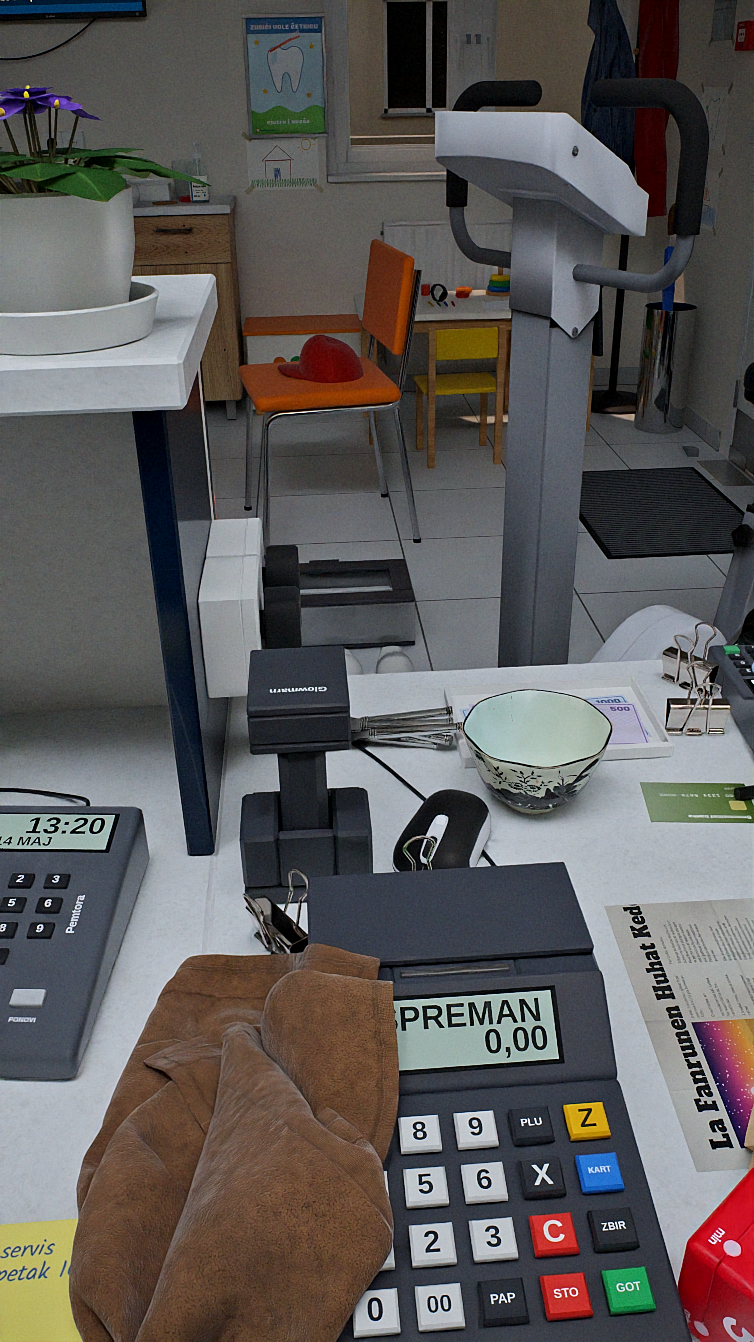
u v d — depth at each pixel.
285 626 0.801
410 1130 0.524
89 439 0.871
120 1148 0.531
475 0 4.286
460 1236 0.488
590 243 1.365
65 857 0.720
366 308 3.304
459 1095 0.547
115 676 0.977
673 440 4.195
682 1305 0.465
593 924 0.725
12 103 0.588
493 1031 0.561
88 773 0.895
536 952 0.590
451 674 1.035
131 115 4.296
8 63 4.172
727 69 3.769
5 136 4.295
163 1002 0.646
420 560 3.171
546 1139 0.521
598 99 1.248
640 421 4.298
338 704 0.682
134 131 4.325
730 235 3.836
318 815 0.726
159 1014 0.637
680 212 1.197
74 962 0.654
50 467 0.880
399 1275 0.474
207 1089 0.582
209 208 4.065
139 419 0.637
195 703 0.734
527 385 1.455
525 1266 0.477
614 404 4.591
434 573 3.085
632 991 0.671
